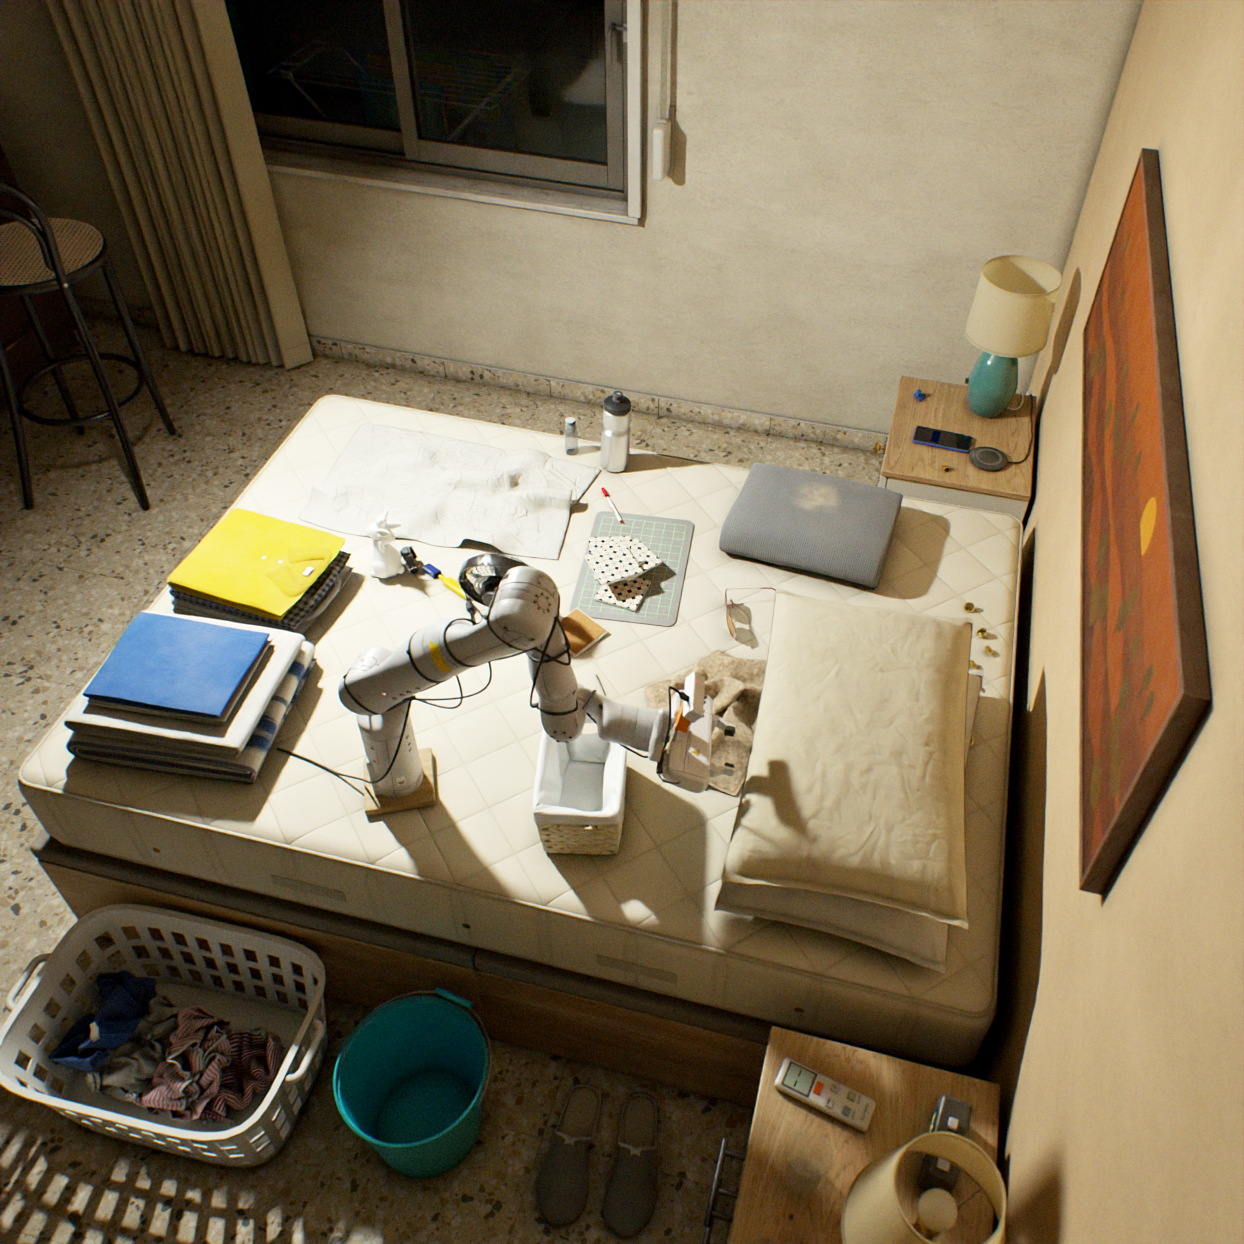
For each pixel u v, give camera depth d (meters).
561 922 2.031
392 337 4.075
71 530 3.518
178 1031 2.262
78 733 2.179
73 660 3.153
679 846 2.105
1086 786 1.604
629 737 1.941
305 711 2.307
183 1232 2.173
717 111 3.226
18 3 3.542
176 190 3.696
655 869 2.071
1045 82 2.962
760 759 1.959
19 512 3.570
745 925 1.998
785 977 1.967
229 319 4.018
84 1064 2.212
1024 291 2.986
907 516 2.769
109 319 4.339
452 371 4.098
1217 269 1.561
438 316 3.960
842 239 3.397
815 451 3.881
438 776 2.203
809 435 3.902
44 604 3.298
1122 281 2.121
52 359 3.620
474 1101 2.084
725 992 2.052
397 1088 2.361
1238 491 1.278
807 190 3.320
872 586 2.563
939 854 1.833
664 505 2.778
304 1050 2.238
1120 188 2.542
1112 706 1.544
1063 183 3.128
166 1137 2.130
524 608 1.641
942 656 2.112
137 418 3.916
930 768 1.932
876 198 3.286
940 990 1.927
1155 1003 1.217
